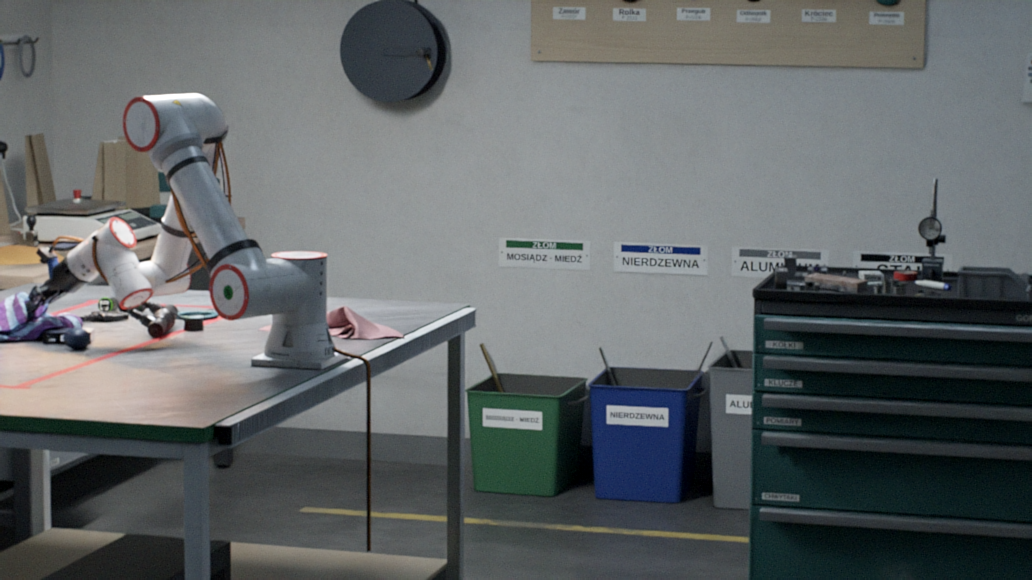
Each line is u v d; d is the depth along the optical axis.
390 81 7.816
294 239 8.159
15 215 8.075
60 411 4.396
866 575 5.635
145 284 5.119
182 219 4.921
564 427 7.674
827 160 7.658
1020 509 5.521
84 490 7.692
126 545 5.031
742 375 7.413
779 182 7.707
